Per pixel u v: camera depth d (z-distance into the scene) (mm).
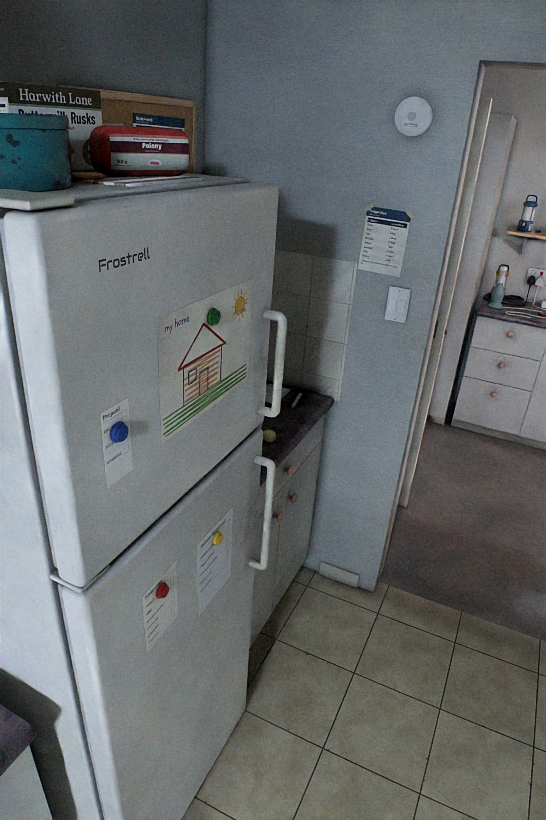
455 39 1470
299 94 1713
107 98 1432
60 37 1262
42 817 1013
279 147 1810
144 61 1538
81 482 706
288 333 2078
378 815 1579
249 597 1478
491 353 3494
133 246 682
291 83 1710
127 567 863
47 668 923
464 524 2871
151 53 1555
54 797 1200
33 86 840
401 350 1907
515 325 3361
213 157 1926
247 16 1683
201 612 1190
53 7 1220
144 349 759
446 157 1603
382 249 1796
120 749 997
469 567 2578
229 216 876
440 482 3216
